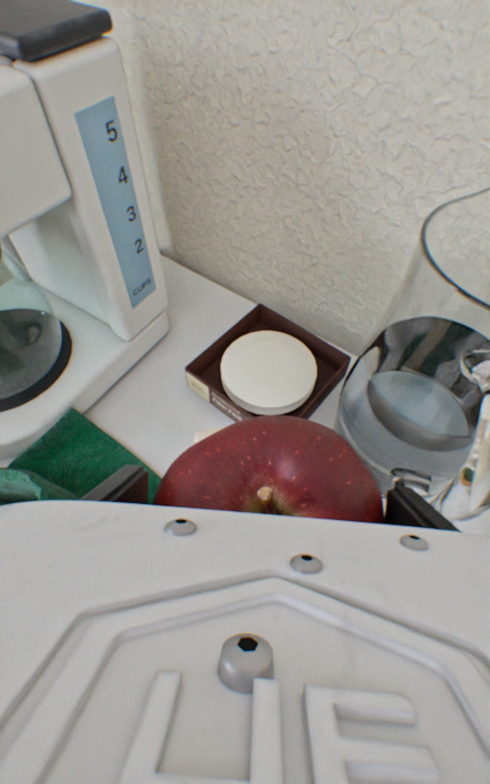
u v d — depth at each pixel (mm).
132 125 266
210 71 322
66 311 401
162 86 358
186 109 360
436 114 254
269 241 410
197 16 299
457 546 58
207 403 388
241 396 365
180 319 448
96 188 266
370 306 391
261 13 273
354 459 123
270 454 119
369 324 408
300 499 116
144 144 419
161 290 382
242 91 318
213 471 116
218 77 322
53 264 362
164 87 357
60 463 345
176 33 317
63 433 348
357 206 328
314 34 263
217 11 288
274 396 363
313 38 265
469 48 224
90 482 336
